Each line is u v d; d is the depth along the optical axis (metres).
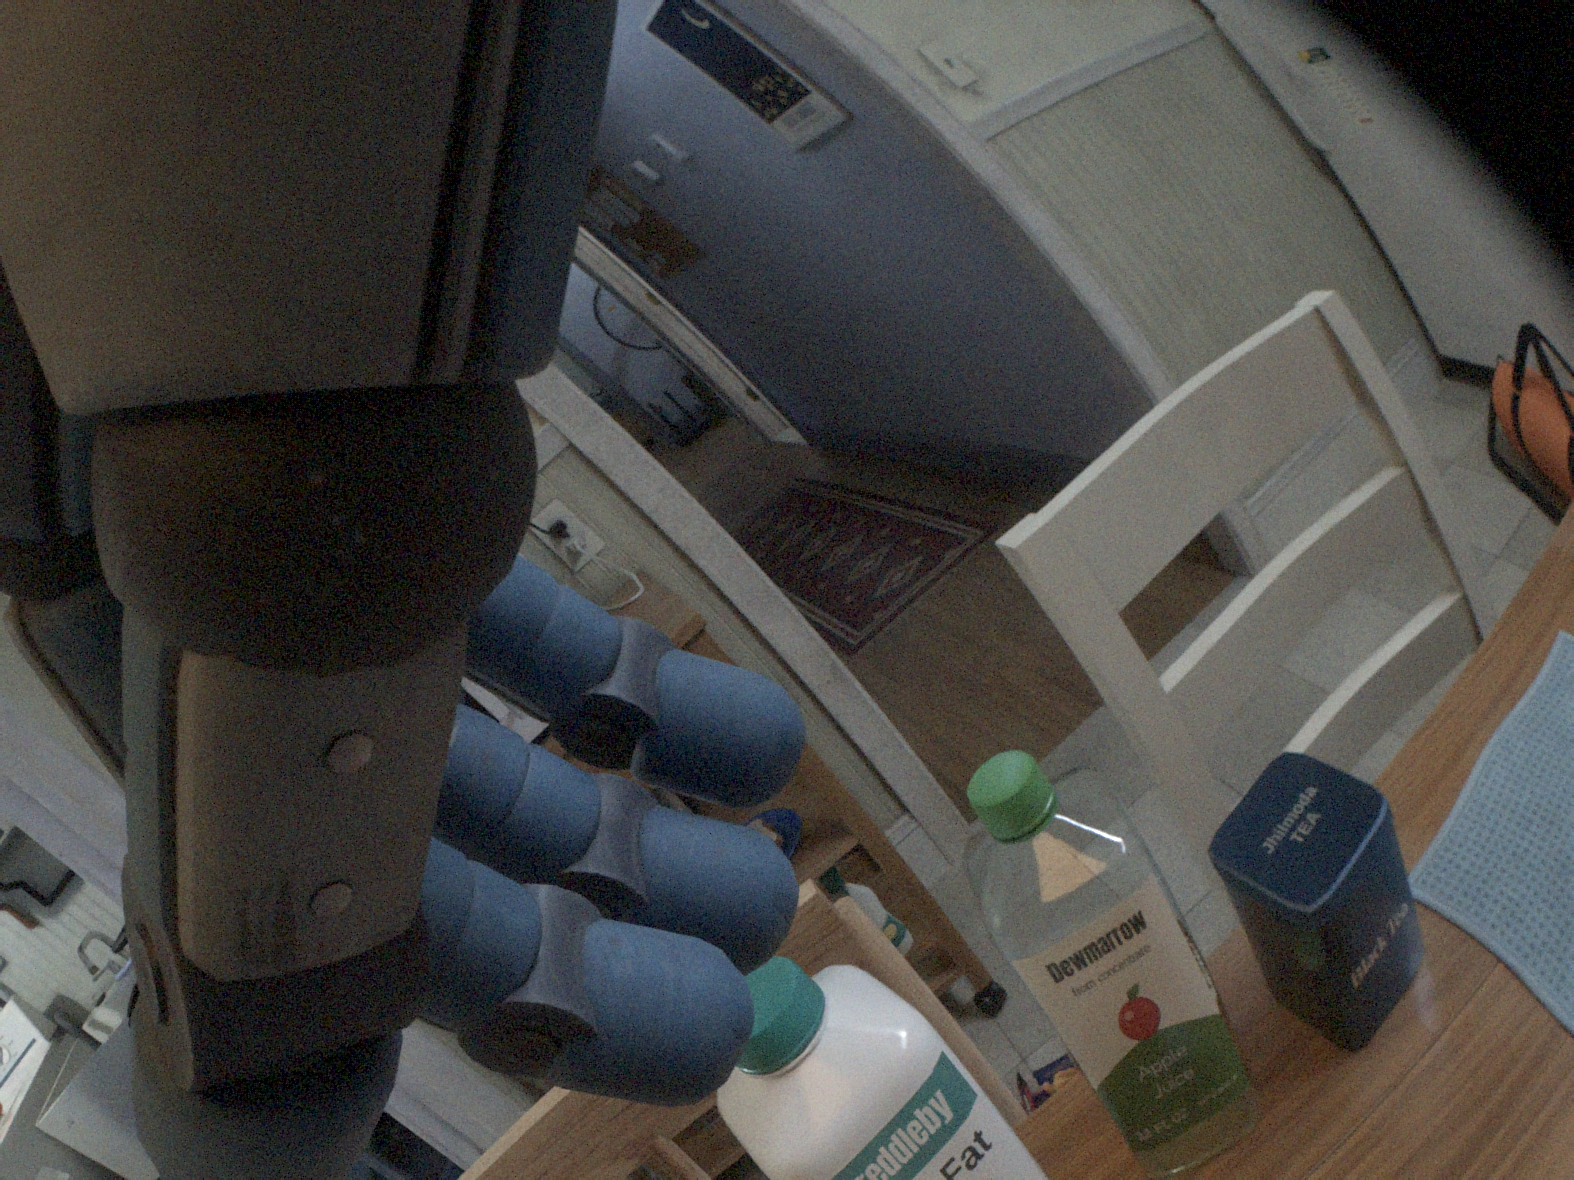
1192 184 1.077
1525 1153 0.273
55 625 0.056
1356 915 0.347
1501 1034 0.308
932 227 1.650
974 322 1.943
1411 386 1.195
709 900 0.102
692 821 0.104
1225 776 1.459
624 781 0.105
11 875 2.866
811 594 3.266
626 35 1.634
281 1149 0.065
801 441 4.554
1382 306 1.097
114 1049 2.509
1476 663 0.378
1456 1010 0.339
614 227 3.433
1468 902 0.349
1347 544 0.464
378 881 0.053
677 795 1.889
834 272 2.345
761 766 0.104
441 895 0.084
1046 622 2.133
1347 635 1.309
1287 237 1.081
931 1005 0.648
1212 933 1.344
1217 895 0.625
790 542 3.734
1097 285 1.277
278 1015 0.058
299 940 0.054
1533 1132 0.272
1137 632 1.840
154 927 0.057
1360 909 0.346
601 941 0.092
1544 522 0.846
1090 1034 0.401
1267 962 0.423
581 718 0.106
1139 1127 0.430
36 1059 2.966
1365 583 1.299
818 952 0.636
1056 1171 0.518
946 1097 0.387
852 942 0.631
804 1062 0.395
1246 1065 0.406
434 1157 2.894
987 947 1.750
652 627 0.106
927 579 2.702
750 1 1.054
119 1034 2.486
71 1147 2.750
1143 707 0.547
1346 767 0.552
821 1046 0.393
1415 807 0.403
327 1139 0.066
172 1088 0.064
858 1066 0.385
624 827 0.102
